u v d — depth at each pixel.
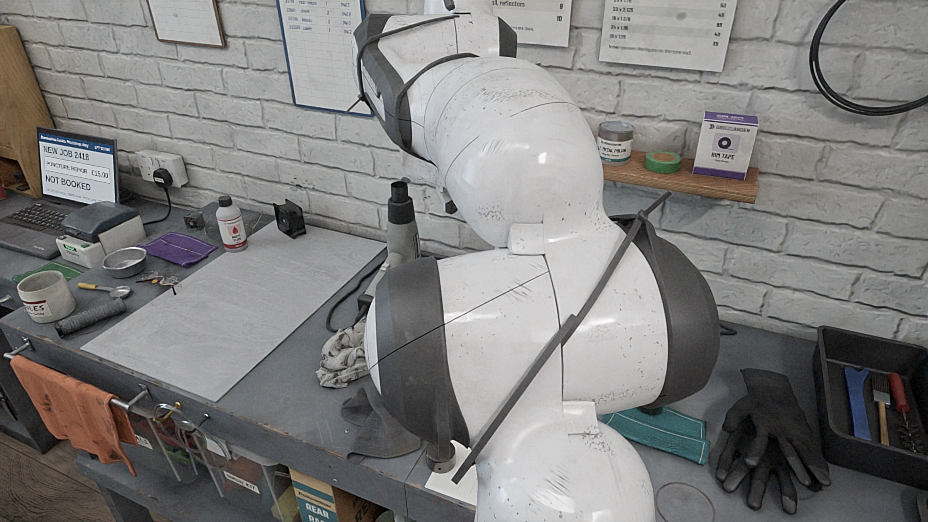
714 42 0.976
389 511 1.234
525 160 0.335
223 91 1.506
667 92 1.056
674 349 0.330
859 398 1.013
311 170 1.511
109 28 1.565
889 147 0.954
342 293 1.320
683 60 1.009
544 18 1.071
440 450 0.326
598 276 0.337
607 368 0.327
